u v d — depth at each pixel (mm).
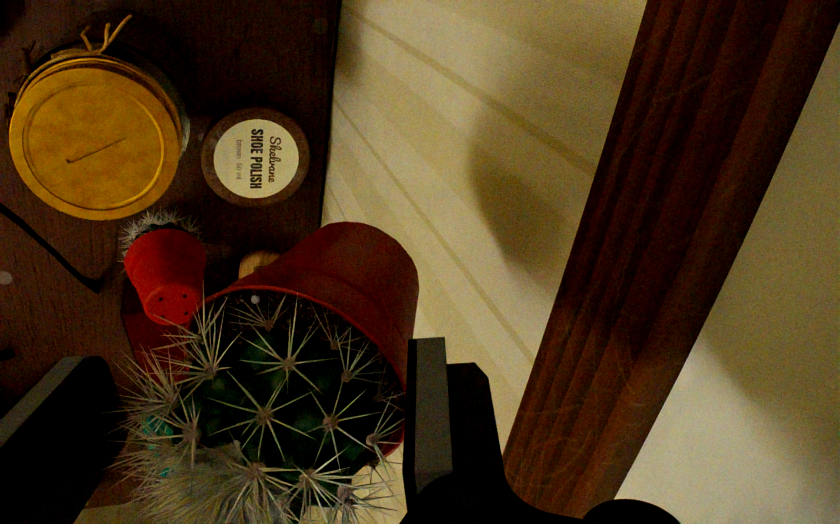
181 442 99
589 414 126
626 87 111
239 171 401
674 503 116
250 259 442
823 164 84
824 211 84
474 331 226
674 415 115
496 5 198
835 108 82
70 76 233
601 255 121
